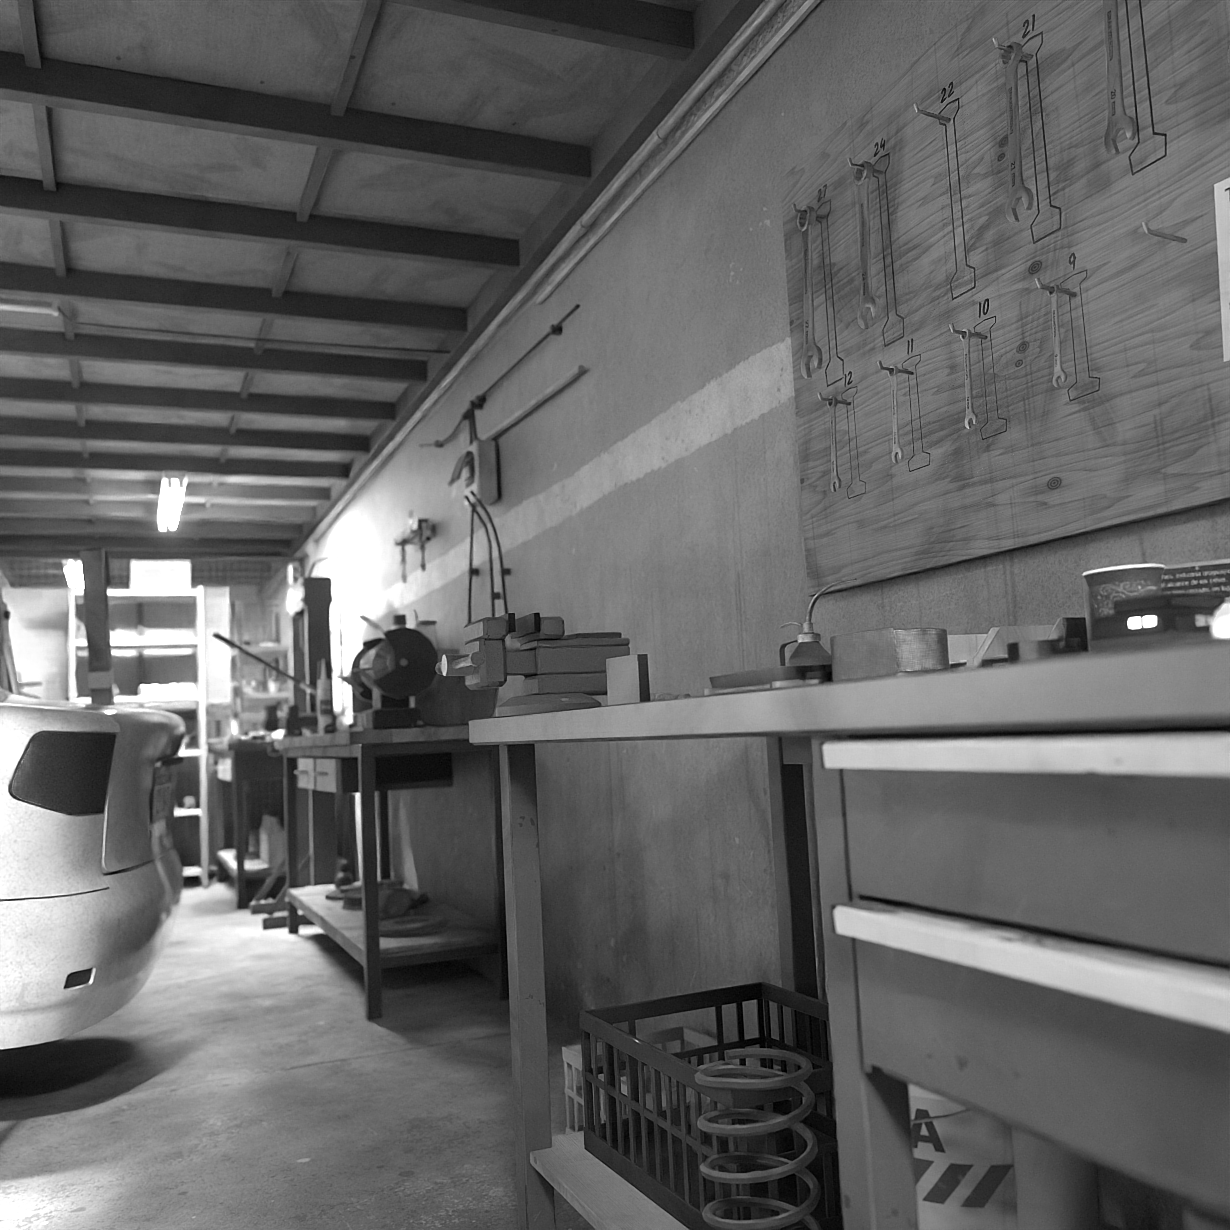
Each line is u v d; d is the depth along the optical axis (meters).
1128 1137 0.738
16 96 2.571
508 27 2.554
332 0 2.432
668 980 2.803
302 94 2.775
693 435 2.656
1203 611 0.942
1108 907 0.751
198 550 8.978
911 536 1.889
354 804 6.627
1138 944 0.729
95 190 3.171
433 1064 3.122
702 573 2.620
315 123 2.803
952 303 1.792
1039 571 1.657
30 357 4.490
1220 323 1.356
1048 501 1.610
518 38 2.596
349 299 4.040
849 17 2.076
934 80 1.827
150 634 7.924
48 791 2.579
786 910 2.147
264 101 2.760
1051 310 1.602
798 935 2.137
